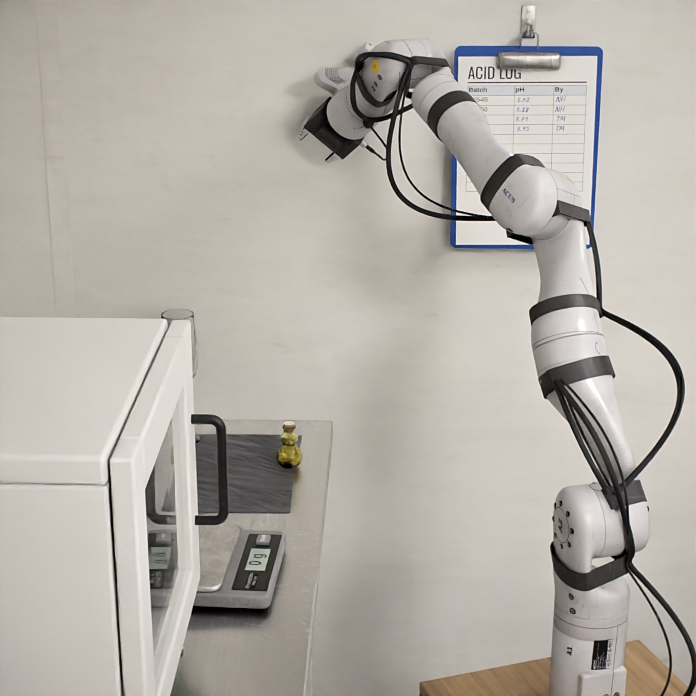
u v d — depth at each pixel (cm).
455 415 251.3
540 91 229.4
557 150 232.3
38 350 161.1
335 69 223.9
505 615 263.7
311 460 235.9
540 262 195.4
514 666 204.4
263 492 224.4
